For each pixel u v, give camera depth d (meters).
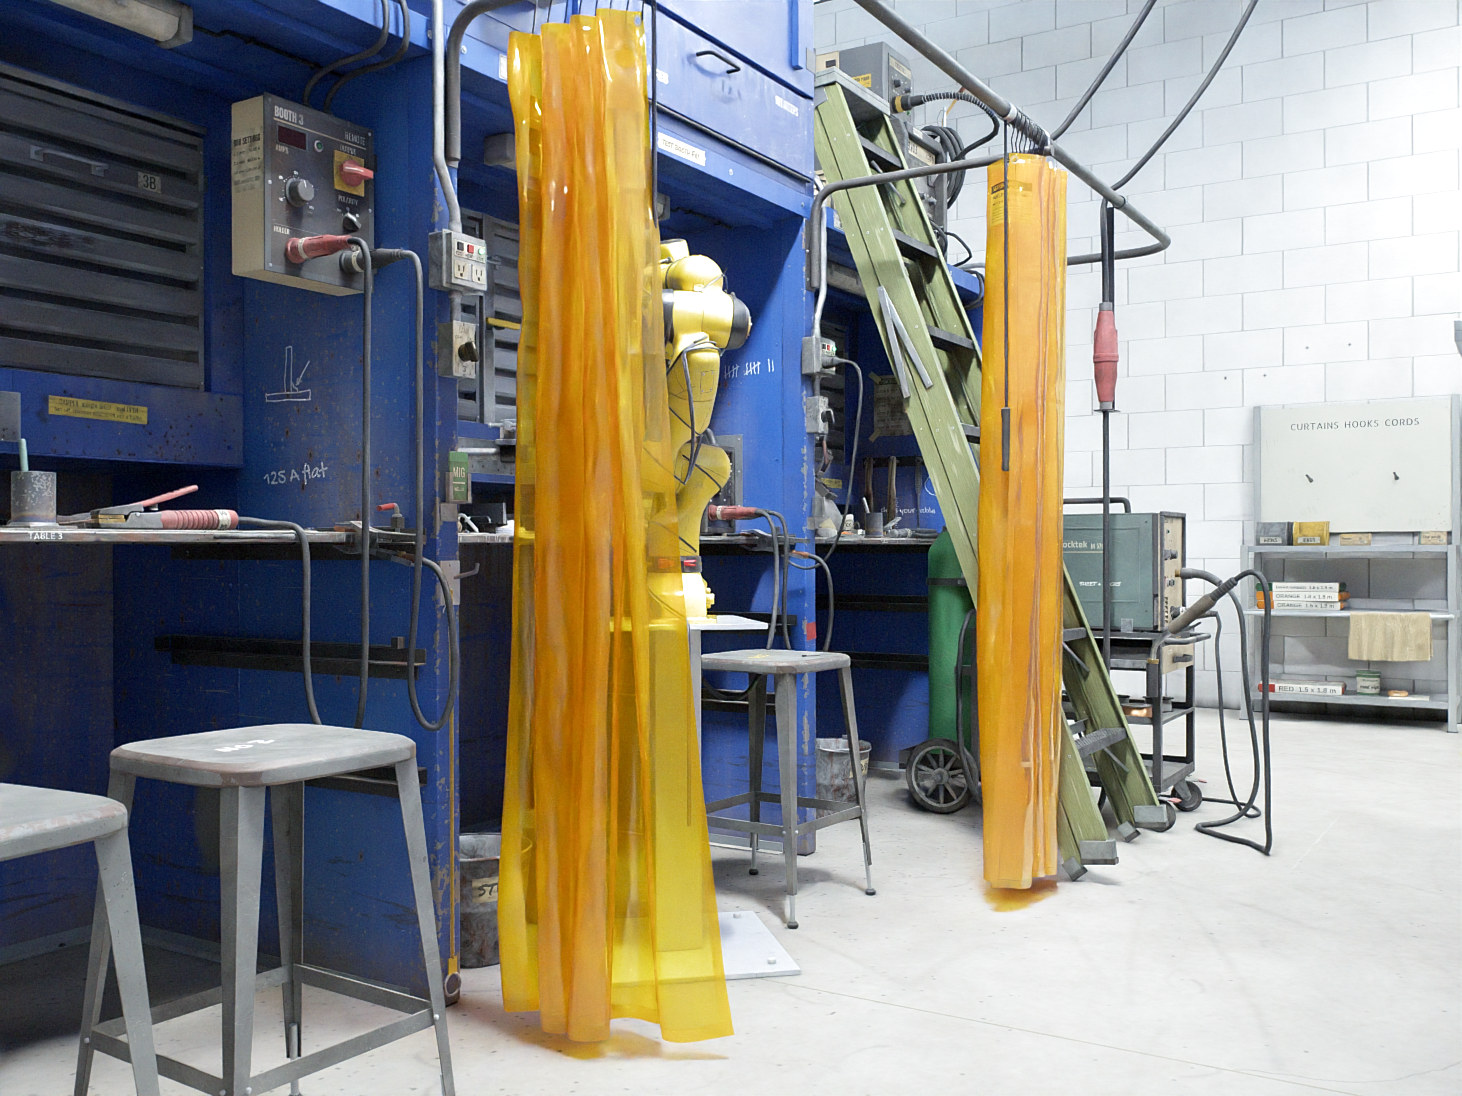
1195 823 4.176
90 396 2.488
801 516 3.746
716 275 2.789
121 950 1.383
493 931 2.763
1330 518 6.801
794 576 3.758
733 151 3.412
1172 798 4.036
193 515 2.239
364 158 2.529
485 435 3.415
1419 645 6.170
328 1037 2.369
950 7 7.936
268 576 2.754
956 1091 2.124
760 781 3.513
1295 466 6.888
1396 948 2.871
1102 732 3.824
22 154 2.394
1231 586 3.755
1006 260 3.177
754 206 3.639
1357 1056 2.264
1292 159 6.933
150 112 2.605
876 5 2.537
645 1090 2.132
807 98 3.755
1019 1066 2.225
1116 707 3.929
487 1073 2.204
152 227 2.618
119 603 3.023
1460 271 6.530
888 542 4.470
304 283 2.466
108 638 3.024
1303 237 6.906
